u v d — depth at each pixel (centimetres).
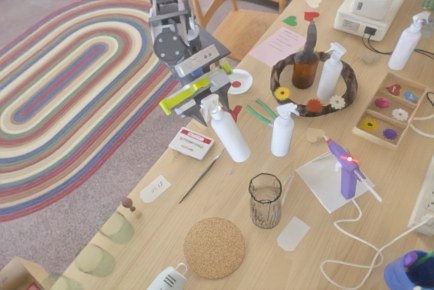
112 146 190.7
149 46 238.8
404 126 88.0
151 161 182.7
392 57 99.9
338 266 71.7
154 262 76.5
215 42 117.1
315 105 90.9
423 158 84.0
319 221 77.8
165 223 81.7
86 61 237.2
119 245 79.7
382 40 110.0
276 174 86.0
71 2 285.6
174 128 194.0
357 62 105.5
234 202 82.8
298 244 75.3
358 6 102.2
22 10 287.4
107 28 257.1
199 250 76.2
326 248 74.1
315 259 73.1
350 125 92.1
